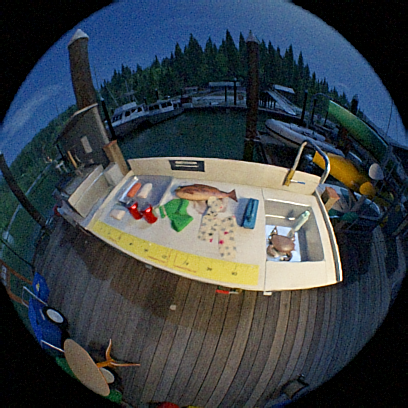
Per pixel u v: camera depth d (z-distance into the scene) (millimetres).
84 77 482
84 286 970
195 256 479
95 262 1259
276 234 618
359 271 598
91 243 1473
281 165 2463
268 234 663
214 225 570
